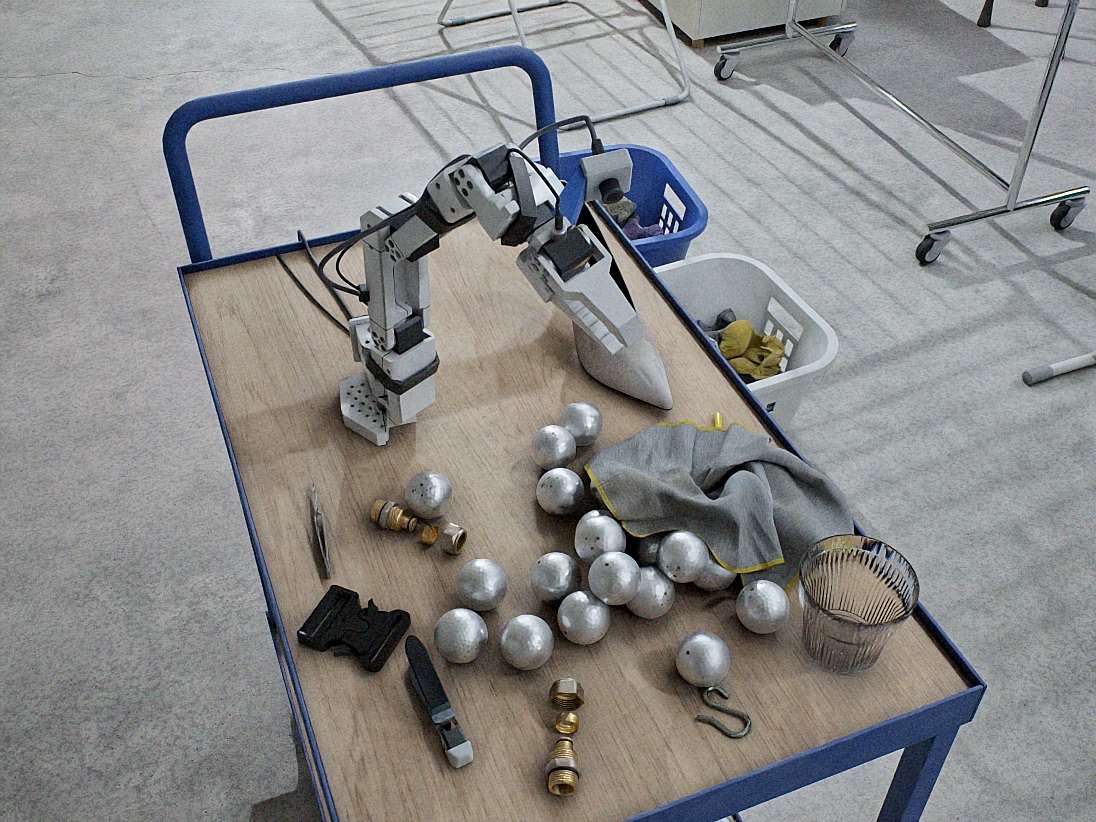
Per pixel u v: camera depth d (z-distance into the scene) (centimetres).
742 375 218.2
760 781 85.1
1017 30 366.6
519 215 80.7
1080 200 277.5
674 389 117.0
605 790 84.2
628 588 91.0
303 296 128.5
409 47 356.5
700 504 95.3
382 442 110.7
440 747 86.8
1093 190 295.9
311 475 107.9
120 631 192.7
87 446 225.4
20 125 319.7
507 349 121.7
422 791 84.1
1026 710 181.8
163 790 171.3
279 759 175.1
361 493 106.2
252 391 116.6
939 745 94.8
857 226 283.4
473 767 85.5
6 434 227.9
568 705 89.3
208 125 319.9
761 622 92.1
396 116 324.0
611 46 357.3
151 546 206.5
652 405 113.7
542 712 89.0
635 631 94.7
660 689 90.6
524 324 124.8
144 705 182.1
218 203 290.4
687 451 109.3
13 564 203.3
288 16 373.1
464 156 86.1
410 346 104.1
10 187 295.8
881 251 275.4
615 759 86.1
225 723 179.7
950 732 93.9
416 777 84.9
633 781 84.7
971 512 213.0
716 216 286.5
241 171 301.9
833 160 306.7
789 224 283.9
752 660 92.6
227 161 305.6
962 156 280.4
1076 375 241.9
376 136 315.6
